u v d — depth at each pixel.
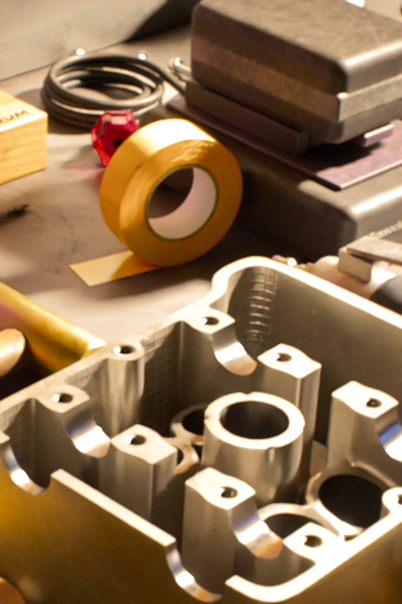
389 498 0.564
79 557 0.576
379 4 1.249
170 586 0.547
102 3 1.146
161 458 0.578
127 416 0.640
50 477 0.616
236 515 0.560
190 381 0.661
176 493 0.608
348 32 0.915
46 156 1.029
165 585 0.548
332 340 0.679
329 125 0.900
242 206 0.941
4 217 0.960
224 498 0.568
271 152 0.934
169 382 0.662
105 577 0.570
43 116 0.996
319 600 0.536
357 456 0.613
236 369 0.646
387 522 0.554
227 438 0.589
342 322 0.672
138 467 0.581
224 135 0.957
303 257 0.938
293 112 0.915
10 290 0.846
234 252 0.940
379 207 0.900
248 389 0.642
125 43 1.175
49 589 0.596
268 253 0.941
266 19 0.926
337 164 0.924
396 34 0.915
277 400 0.609
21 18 1.105
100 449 0.601
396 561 0.564
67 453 0.606
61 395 0.609
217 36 0.938
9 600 0.679
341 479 0.612
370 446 0.609
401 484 0.606
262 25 0.920
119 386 0.633
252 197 0.933
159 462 0.578
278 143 0.937
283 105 0.918
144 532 0.545
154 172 0.891
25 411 0.607
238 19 0.928
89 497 0.559
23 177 1.006
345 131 0.903
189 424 0.649
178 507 0.610
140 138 0.897
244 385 0.643
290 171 0.923
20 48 1.115
